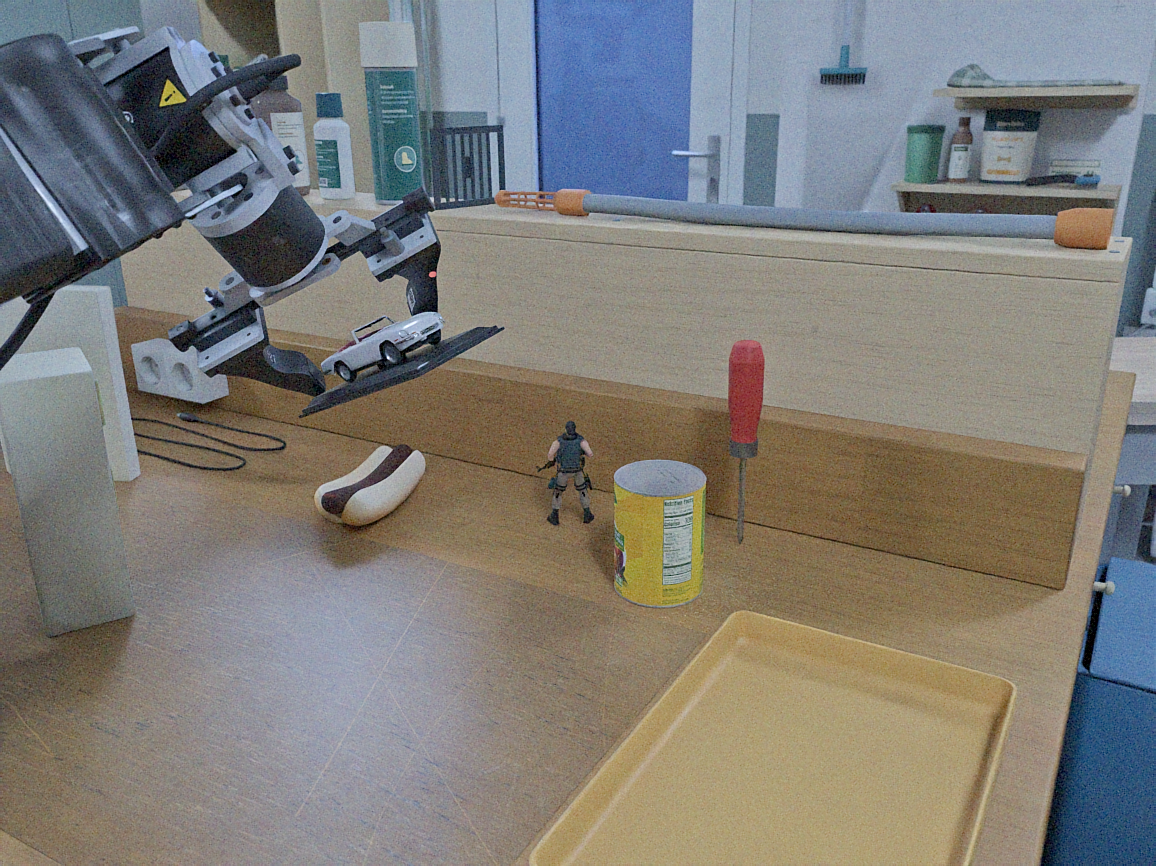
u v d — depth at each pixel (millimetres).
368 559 906
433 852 565
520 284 1076
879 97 3000
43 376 731
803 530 942
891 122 3004
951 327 863
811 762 631
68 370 745
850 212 932
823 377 935
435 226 1111
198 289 1342
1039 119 2755
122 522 989
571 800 604
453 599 834
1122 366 1985
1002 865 553
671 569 808
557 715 682
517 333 1098
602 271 1020
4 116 395
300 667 742
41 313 468
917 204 3019
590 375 1066
